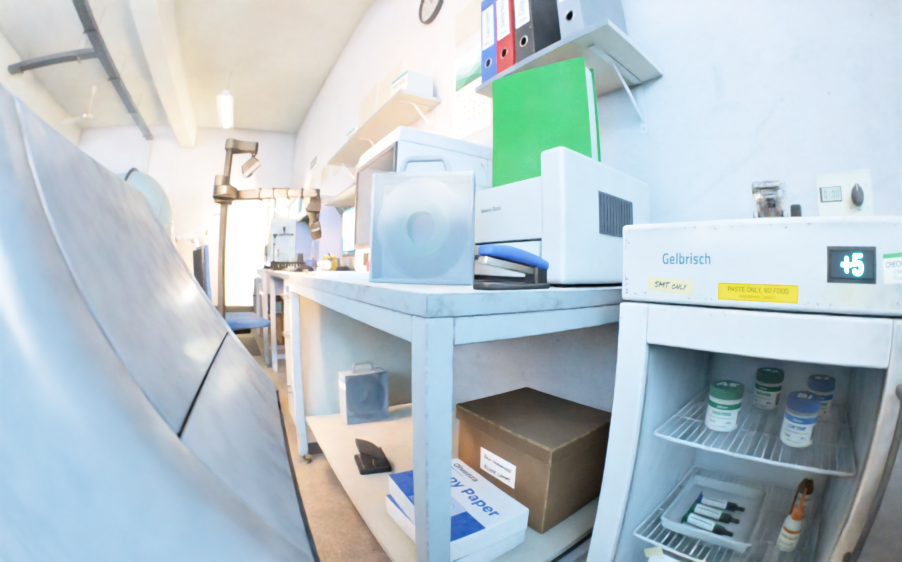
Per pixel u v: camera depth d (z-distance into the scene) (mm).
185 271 300
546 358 1263
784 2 473
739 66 644
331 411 1560
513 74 925
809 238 271
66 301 69
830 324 241
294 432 1706
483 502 743
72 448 53
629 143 977
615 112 1011
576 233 661
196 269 2021
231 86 4324
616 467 496
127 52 2590
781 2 481
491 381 1516
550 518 766
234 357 285
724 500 505
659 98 874
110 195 168
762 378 514
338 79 3933
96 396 68
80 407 60
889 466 114
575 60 806
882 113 297
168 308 188
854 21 295
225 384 210
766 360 586
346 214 2719
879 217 179
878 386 197
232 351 292
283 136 6516
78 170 119
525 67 942
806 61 468
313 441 1505
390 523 794
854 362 206
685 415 631
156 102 4088
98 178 153
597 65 877
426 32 2064
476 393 1601
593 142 825
